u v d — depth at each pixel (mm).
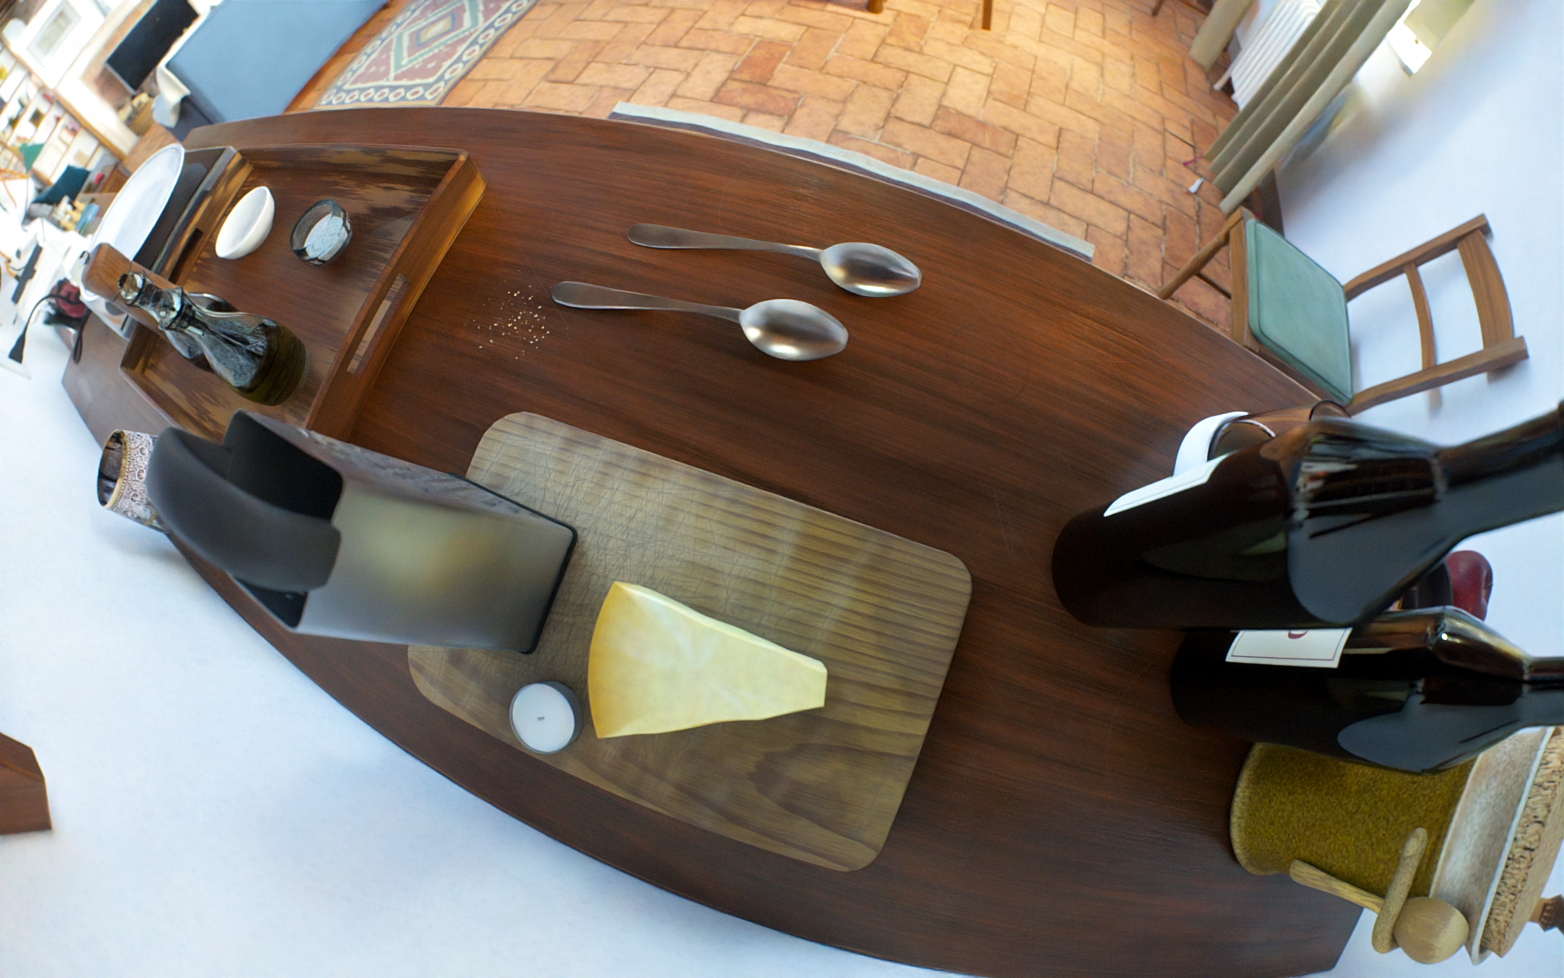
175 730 158
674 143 381
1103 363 344
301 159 371
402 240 319
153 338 353
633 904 259
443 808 264
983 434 335
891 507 327
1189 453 298
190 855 105
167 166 355
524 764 298
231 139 430
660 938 236
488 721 286
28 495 160
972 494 328
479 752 299
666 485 311
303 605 156
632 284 356
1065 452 333
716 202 368
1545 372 329
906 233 362
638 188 372
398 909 165
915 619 297
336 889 152
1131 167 1472
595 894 254
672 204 368
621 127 386
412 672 291
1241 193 1274
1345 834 179
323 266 362
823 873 287
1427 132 570
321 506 210
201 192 361
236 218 359
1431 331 634
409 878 189
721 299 353
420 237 330
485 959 164
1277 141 1038
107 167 1054
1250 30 1453
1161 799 289
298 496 192
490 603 238
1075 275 357
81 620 147
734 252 360
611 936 222
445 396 343
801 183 371
